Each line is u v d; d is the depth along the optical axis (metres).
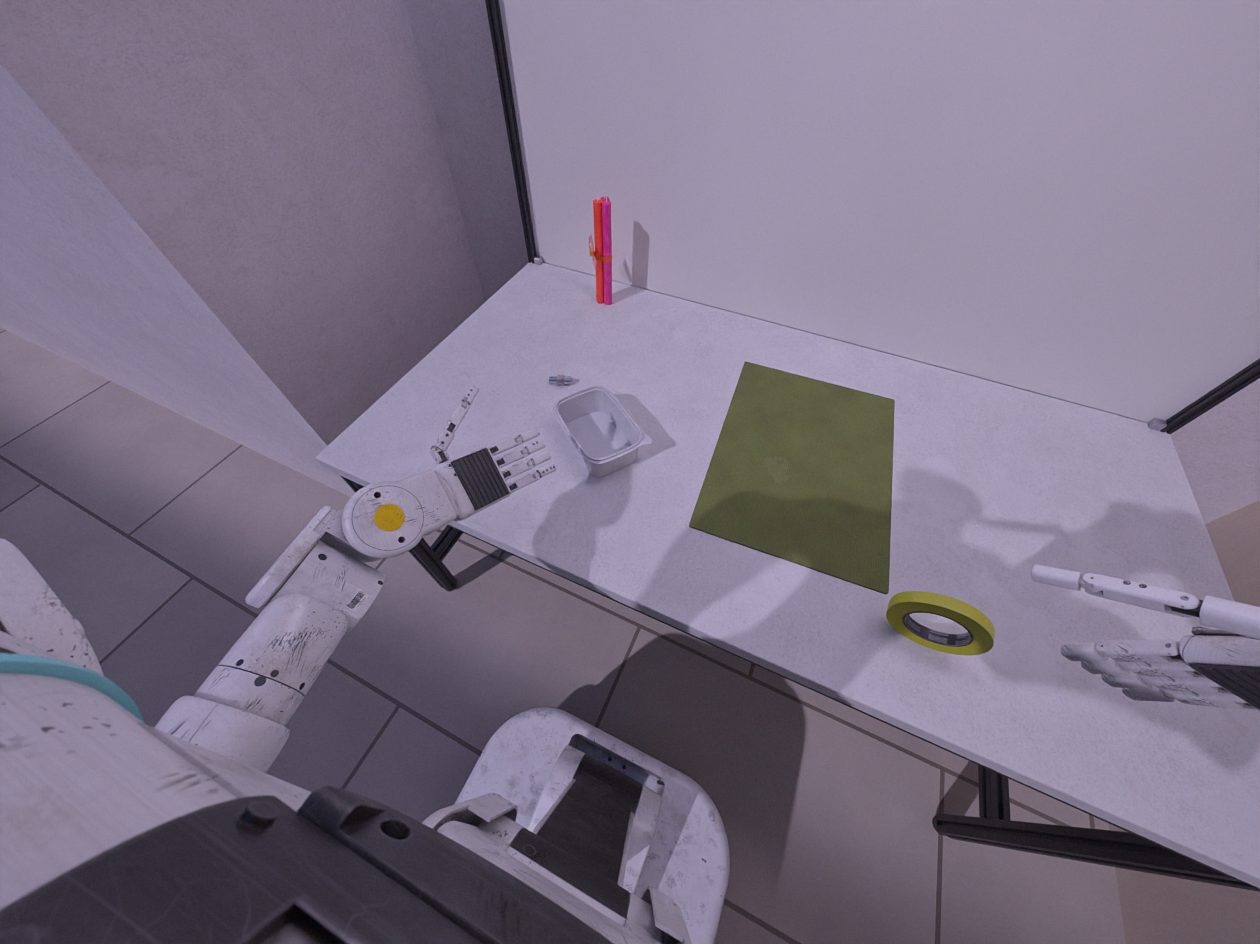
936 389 0.982
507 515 0.778
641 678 1.291
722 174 0.917
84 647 0.152
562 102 0.941
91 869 0.060
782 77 0.765
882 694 0.614
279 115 0.894
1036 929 0.986
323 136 0.982
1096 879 1.037
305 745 1.181
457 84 1.128
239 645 0.379
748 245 1.003
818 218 0.904
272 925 0.064
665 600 0.690
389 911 0.074
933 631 0.640
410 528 0.472
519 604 1.416
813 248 0.951
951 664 0.638
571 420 0.909
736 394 0.960
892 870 1.045
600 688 1.273
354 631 1.360
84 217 0.835
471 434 0.888
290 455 1.565
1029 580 0.716
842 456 0.861
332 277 1.115
